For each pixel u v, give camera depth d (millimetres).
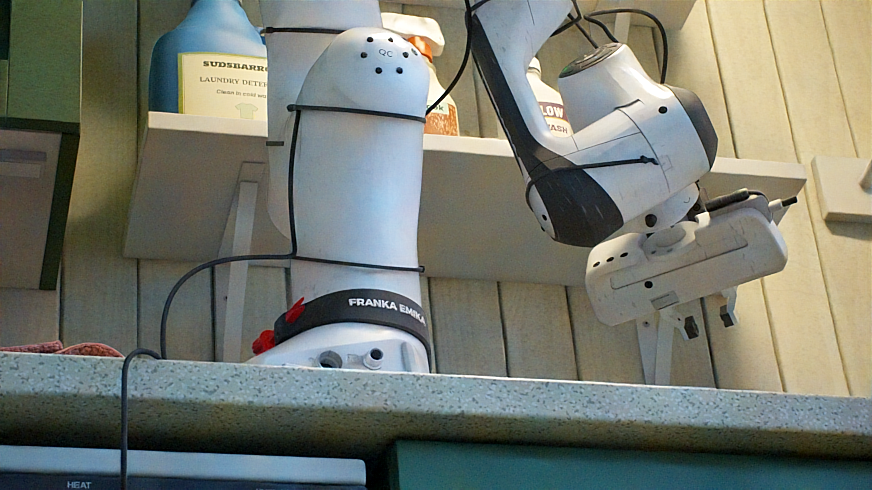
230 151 2125
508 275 2362
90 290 2243
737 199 2008
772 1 2740
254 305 2281
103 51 2432
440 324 2324
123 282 2258
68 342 2200
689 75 2630
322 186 1748
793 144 2608
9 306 2208
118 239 2288
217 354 2228
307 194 1756
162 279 2272
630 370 2349
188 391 1465
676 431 1555
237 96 2205
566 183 1853
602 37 2625
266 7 1902
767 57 2680
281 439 1518
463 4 2590
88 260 2264
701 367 2374
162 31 2470
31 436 1485
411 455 1514
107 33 2449
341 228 1729
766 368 2396
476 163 2175
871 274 2512
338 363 1619
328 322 1670
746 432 1565
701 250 2029
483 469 1521
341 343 1644
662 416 1547
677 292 2052
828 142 2620
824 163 2570
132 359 1470
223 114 2187
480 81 2543
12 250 2159
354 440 1528
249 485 1469
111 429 1486
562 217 1862
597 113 1945
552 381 1543
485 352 2317
